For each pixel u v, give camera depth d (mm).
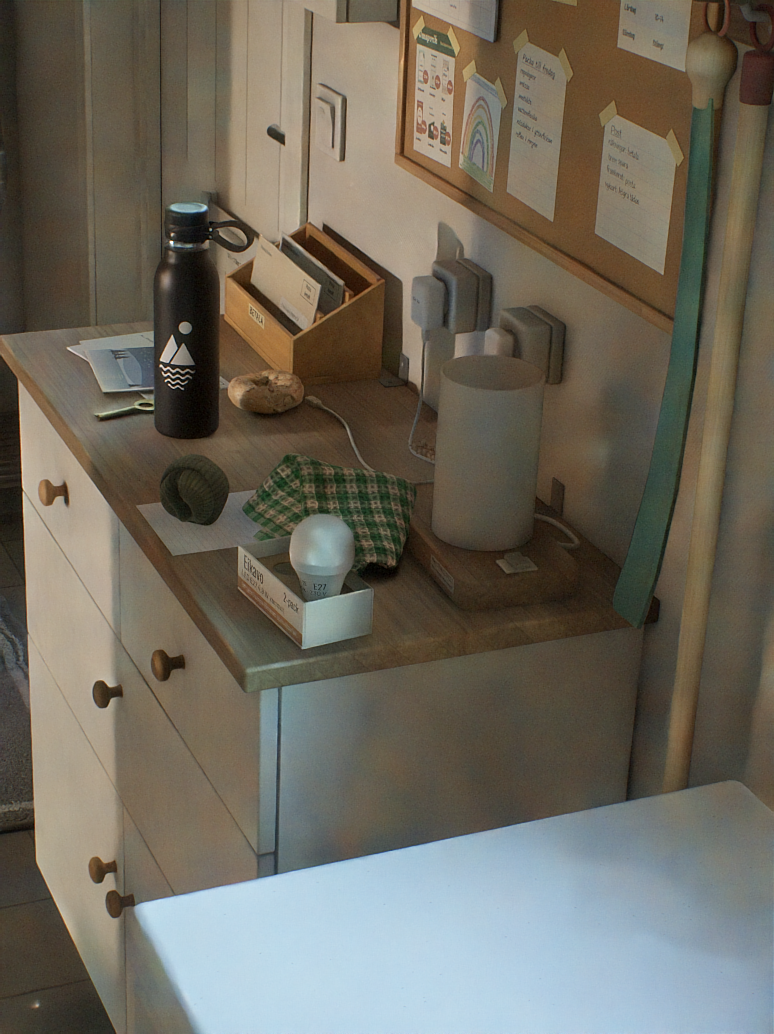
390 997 1383
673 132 1778
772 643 1760
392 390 2411
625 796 2027
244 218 3240
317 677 1802
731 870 1541
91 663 2385
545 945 1445
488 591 1880
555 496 2101
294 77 2608
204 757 1993
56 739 2621
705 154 1667
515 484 1912
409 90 2285
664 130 1792
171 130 3536
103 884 2479
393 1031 1351
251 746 1845
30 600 2658
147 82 3543
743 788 1651
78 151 3652
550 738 1956
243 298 2534
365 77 2427
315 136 2579
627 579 1854
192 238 2155
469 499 1914
